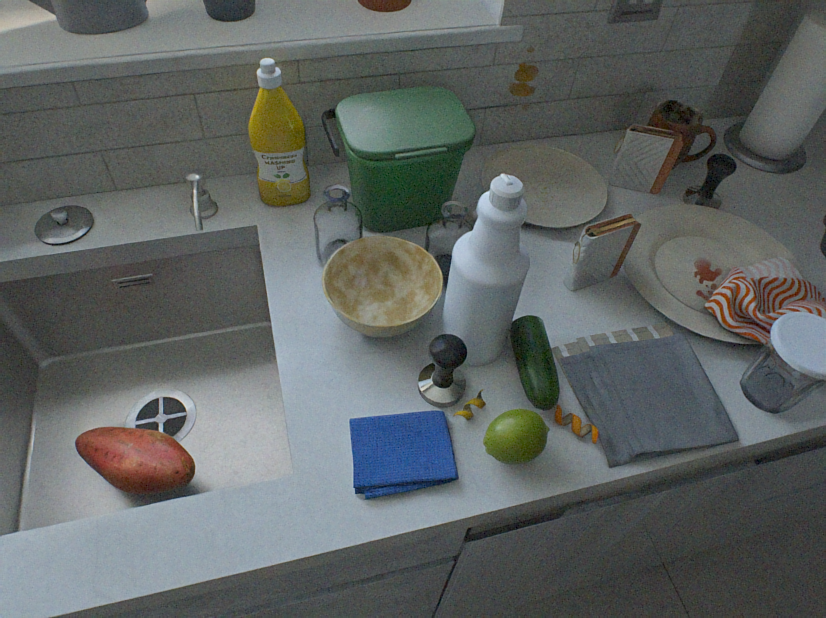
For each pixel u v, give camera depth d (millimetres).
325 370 724
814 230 931
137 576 567
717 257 872
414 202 840
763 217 945
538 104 989
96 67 757
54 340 953
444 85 916
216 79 816
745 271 855
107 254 849
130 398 944
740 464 861
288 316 774
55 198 895
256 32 816
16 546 577
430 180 812
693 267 857
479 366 739
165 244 862
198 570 573
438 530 629
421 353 747
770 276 835
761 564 1486
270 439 911
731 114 1121
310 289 804
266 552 587
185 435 907
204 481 864
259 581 678
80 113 803
